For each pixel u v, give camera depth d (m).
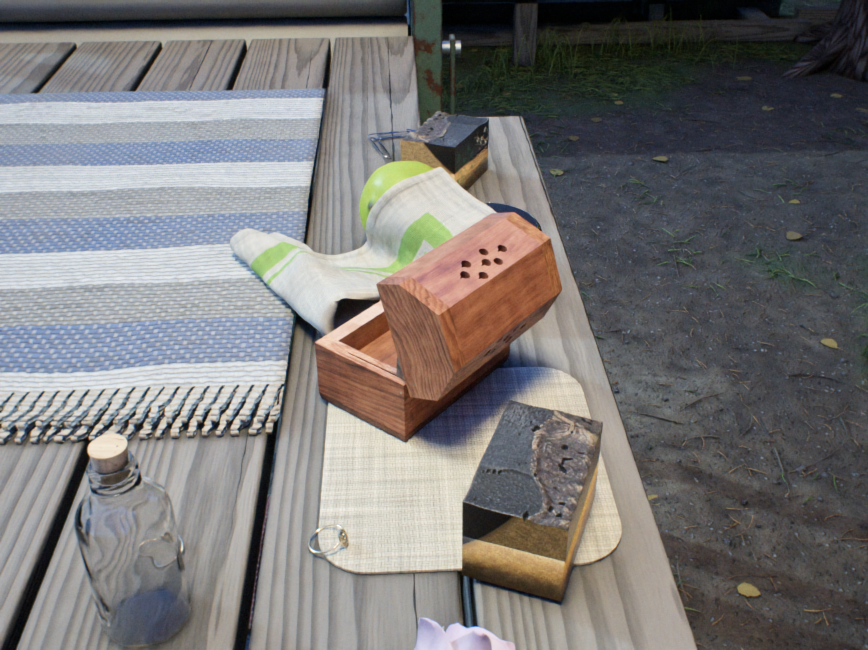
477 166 0.831
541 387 0.583
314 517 0.494
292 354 0.617
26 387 0.572
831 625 1.445
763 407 1.885
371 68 1.090
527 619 0.439
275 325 0.628
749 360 2.021
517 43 3.588
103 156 0.859
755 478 1.717
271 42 1.172
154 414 0.550
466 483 0.512
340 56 1.126
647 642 0.428
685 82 3.472
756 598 1.489
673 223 2.547
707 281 2.290
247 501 0.504
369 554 0.469
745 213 2.590
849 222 2.550
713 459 1.761
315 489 0.511
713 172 2.819
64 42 1.174
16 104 0.960
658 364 2.013
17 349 0.605
